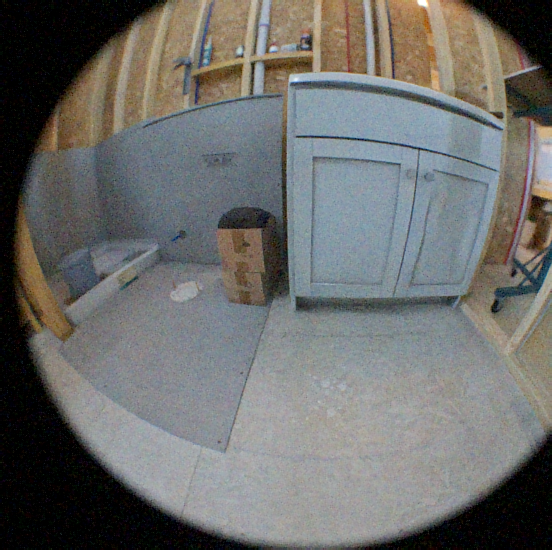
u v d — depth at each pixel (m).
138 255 1.040
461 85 0.666
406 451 0.263
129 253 1.142
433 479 0.178
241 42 0.681
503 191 0.925
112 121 0.822
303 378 0.481
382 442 0.296
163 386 0.375
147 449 0.197
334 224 0.563
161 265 1.058
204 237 1.023
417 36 0.597
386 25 0.544
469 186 0.480
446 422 0.305
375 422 0.349
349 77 0.363
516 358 0.382
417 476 0.197
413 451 0.259
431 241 0.570
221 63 0.690
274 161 0.844
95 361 0.346
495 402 0.302
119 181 0.970
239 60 0.691
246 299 0.760
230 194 0.916
